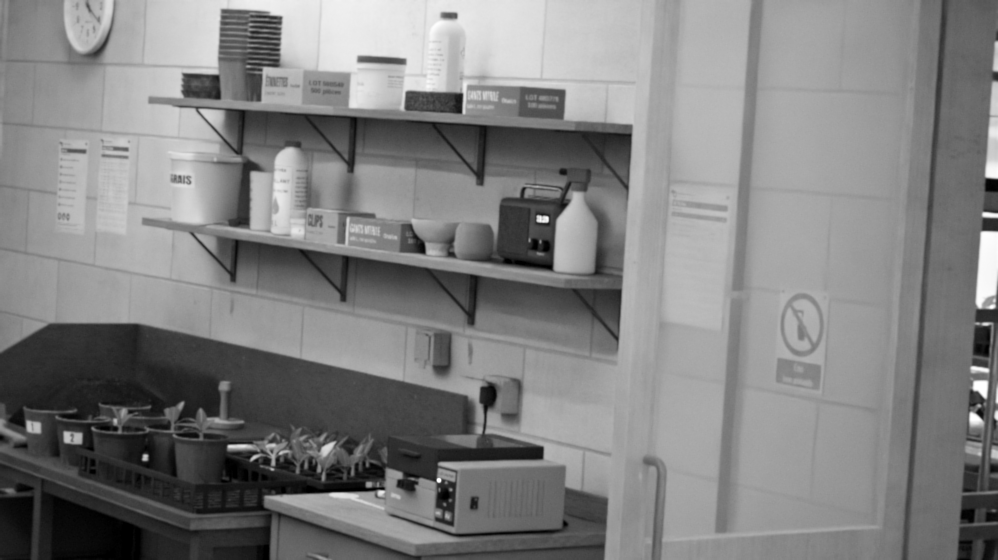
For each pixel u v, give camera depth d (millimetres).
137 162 7531
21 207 8205
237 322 7019
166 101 6854
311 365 6623
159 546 7383
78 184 7856
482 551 5289
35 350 7256
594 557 5475
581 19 5734
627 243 4432
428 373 6229
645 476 4462
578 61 5741
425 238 5908
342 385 6495
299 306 6743
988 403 5573
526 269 5598
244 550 6970
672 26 4406
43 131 8075
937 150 4865
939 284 4917
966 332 4974
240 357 6934
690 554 4541
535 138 5873
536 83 5873
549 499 5414
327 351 6622
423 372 6247
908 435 4837
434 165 6219
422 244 6002
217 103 6618
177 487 6046
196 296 7217
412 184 6299
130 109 7574
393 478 5506
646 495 4467
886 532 4826
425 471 5391
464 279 6105
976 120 4937
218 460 6069
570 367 5750
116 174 7641
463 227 5815
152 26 7464
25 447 6583
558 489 5425
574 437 5734
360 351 6489
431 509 5368
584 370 5707
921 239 4810
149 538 7436
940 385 4944
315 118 6688
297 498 5689
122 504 5911
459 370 6118
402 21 6347
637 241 4408
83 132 7835
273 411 6782
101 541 7497
